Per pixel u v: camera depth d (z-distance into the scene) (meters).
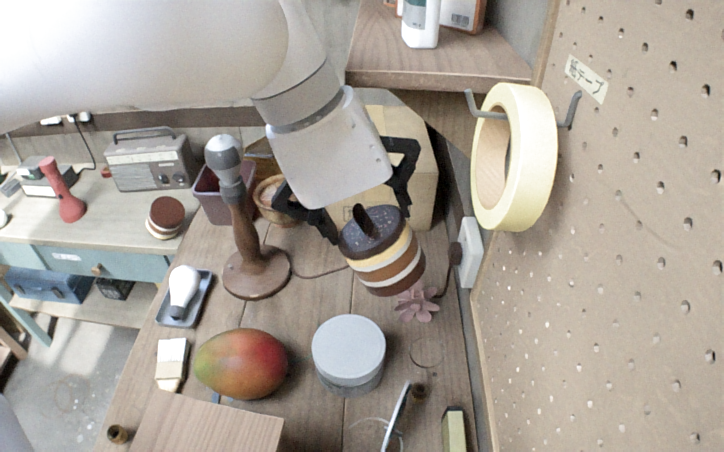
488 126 0.288
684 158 0.136
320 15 0.880
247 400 0.560
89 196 1.044
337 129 0.333
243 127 1.095
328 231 0.428
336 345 0.559
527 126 0.213
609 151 0.197
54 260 0.966
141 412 0.528
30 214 0.979
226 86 0.182
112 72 0.135
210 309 0.689
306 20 0.278
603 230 0.207
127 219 0.966
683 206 0.137
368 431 0.528
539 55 0.277
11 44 0.109
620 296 0.181
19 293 1.224
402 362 0.616
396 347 0.637
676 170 0.141
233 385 0.506
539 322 0.284
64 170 1.047
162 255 0.914
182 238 0.916
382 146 0.365
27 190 1.016
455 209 0.785
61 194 0.909
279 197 0.398
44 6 0.110
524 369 0.304
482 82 0.361
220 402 0.555
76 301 1.236
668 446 0.125
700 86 0.123
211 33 0.162
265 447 0.350
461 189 0.738
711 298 0.117
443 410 0.551
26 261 0.984
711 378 0.110
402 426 0.533
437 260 0.787
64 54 0.120
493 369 0.387
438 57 0.392
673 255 0.142
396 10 0.520
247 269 0.716
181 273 0.672
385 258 0.415
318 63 0.293
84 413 1.236
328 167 0.358
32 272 1.193
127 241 0.903
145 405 0.538
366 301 0.710
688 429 0.115
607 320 0.191
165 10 0.142
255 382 0.511
